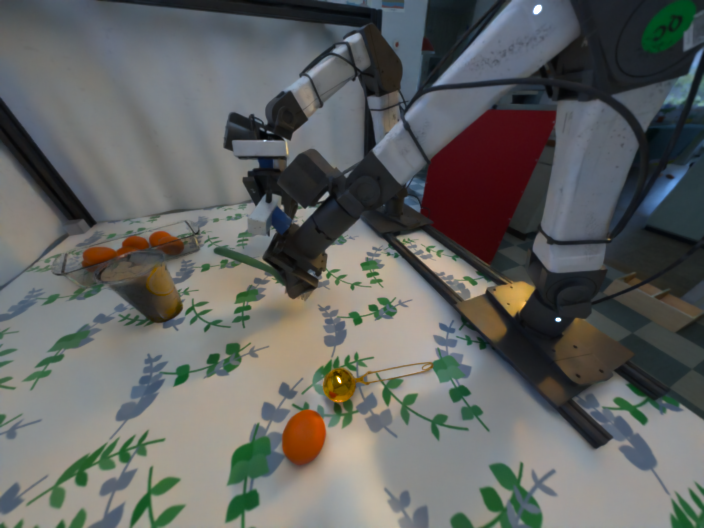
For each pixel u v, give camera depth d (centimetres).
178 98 69.7
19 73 55.7
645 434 28.9
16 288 50.9
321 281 53.1
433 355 37.9
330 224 32.7
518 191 140.5
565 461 26.8
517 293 44.7
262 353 38.1
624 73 17.1
